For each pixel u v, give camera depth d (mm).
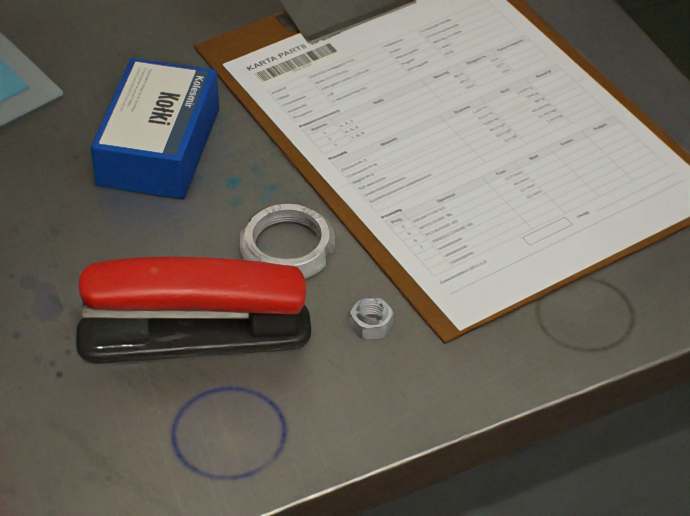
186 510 925
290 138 1122
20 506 926
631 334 1012
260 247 1059
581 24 1210
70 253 1055
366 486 947
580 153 1114
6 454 950
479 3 1220
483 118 1137
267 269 983
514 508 1095
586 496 1128
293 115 1138
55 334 1010
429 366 995
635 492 1156
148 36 1198
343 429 963
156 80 1112
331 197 1085
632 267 1050
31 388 982
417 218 1073
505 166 1105
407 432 962
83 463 946
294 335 1000
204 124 1109
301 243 1062
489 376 990
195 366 994
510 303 1024
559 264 1046
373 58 1178
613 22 1212
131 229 1069
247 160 1113
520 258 1050
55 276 1042
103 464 945
